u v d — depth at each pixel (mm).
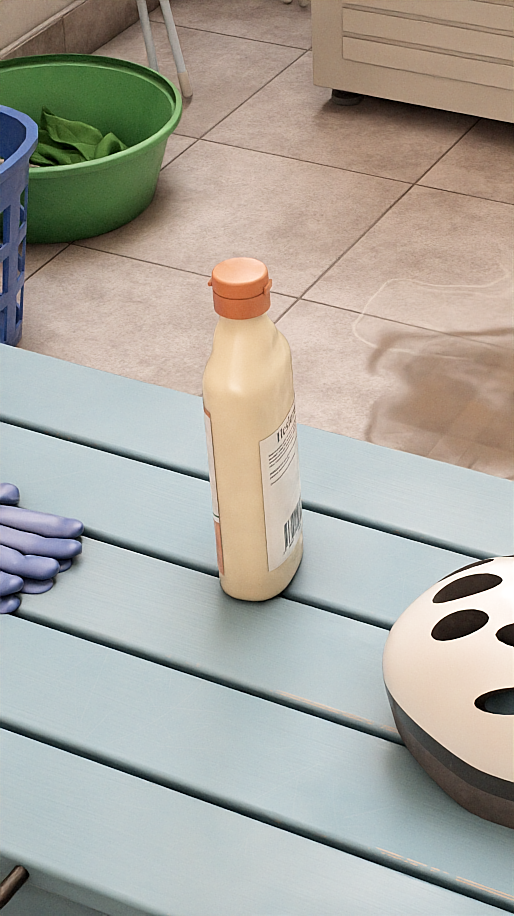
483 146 2860
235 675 1254
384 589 1317
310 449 1450
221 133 2924
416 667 1142
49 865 1129
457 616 1139
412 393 2349
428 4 2789
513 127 2906
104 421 1489
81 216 2645
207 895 1107
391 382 2371
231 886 1111
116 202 2659
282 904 1099
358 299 2529
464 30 2783
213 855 1131
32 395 1521
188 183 2801
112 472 1436
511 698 1227
